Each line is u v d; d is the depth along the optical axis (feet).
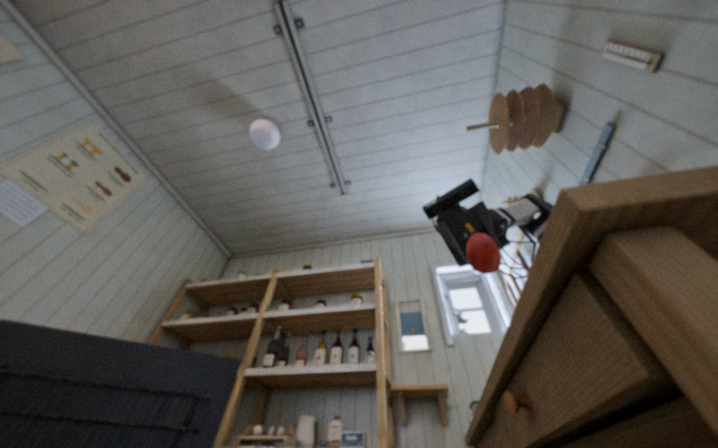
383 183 6.624
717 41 1.627
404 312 6.031
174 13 4.353
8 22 4.308
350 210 7.293
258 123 5.135
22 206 4.163
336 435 4.301
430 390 4.418
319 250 8.157
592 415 0.935
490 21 4.307
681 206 0.680
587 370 0.870
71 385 1.722
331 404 5.003
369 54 4.681
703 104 1.745
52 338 1.830
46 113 4.624
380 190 6.780
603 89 2.526
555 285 0.947
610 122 2.500
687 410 0.683
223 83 5.088
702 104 1.751
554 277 0.913
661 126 2.035
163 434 1.752
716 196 0.655
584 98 2.784
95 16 4.411
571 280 0.887
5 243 3.937
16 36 4.380
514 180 4.732
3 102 4.124
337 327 5.926
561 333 0.997
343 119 5.513
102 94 5.298
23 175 4.220
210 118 5.580
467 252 1.427
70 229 4.726
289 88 5.117
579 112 2.886
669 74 1.926
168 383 1.932
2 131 4.069
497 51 4.594
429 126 5.565
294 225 7.771
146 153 6.217
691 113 1.822
